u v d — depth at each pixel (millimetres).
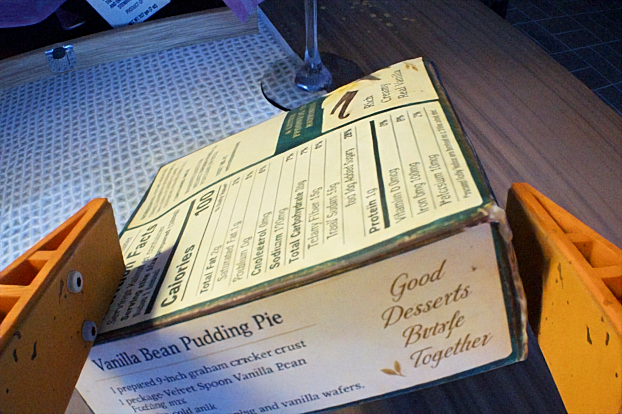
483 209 80
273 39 405
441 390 201
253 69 374
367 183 100
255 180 125
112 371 105
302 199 107
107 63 399
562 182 282
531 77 362
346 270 87
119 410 112
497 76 363
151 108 347
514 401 195
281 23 432
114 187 292
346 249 88
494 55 385
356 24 425
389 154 105
